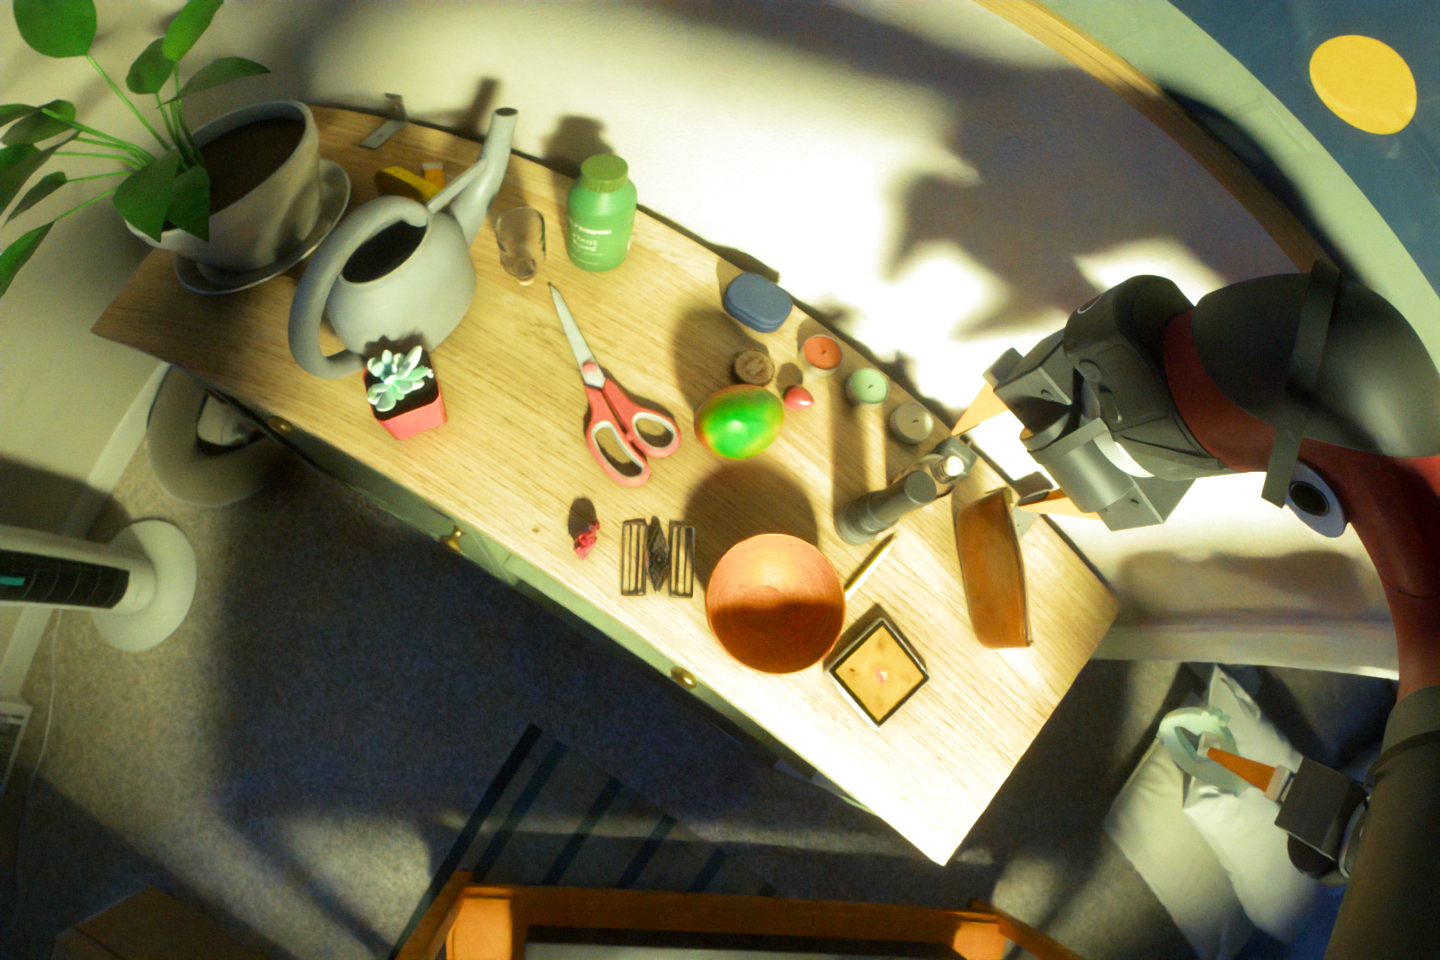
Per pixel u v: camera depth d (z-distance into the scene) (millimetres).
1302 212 120
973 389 510
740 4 163
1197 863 1521
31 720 1167
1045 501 404
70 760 1218
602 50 243
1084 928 1696
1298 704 1570
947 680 653
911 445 570
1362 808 383
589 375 510
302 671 1258
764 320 494
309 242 411
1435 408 110
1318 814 401
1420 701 190
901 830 699
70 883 1304
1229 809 1287
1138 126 145
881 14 140
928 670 648
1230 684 1314
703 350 519
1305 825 412
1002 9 92
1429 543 160
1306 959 1874
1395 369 108
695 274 489
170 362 437
